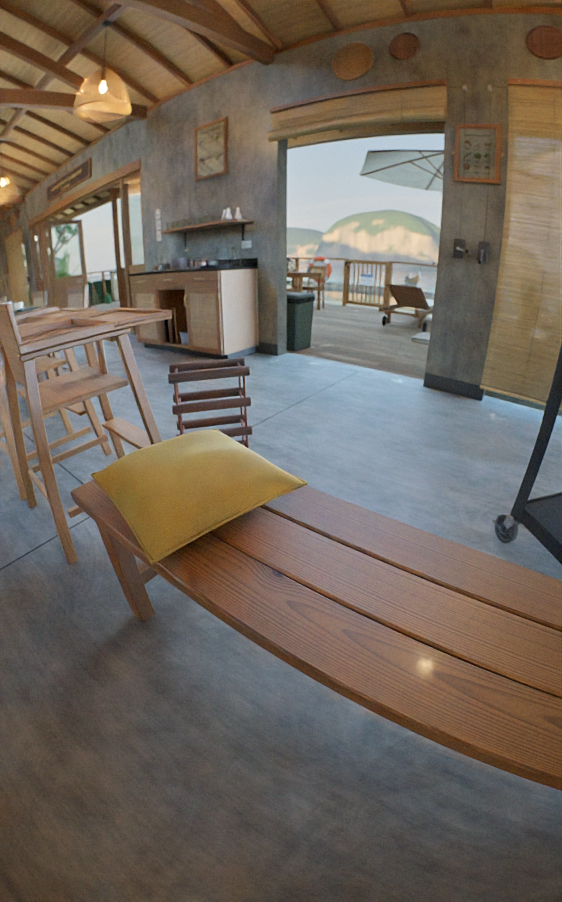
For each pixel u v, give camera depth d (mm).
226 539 696
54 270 6192
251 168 2901
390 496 1581
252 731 728
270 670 881
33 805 478
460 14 1356
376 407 2481
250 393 2693
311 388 2798
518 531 1348
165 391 2753
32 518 1377
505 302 2220
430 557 649
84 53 2133
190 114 2940
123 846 452
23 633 890
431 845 470
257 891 404
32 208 5661
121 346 1176
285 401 2554
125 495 691
